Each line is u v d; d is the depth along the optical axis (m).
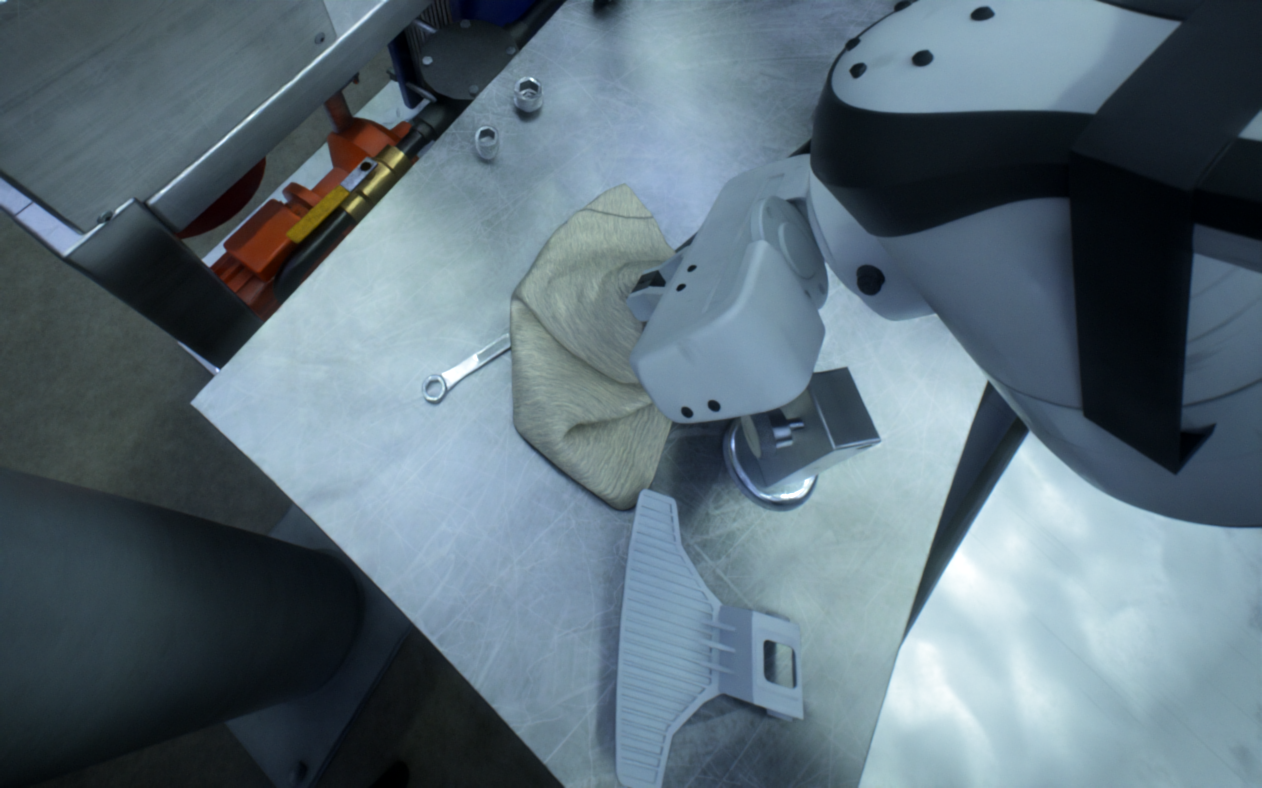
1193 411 0.226
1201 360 0.220
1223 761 0.532
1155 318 0.194
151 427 1.375
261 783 1.131
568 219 0.606
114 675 0.544
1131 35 0.201
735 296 0.353
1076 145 0.182
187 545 0.657
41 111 0.415
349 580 1.188
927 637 0.558
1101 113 0.182
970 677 0.548
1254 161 0.162
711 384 0.355
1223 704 0.547
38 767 0.523
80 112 0.434
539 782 1.126
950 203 0.219
